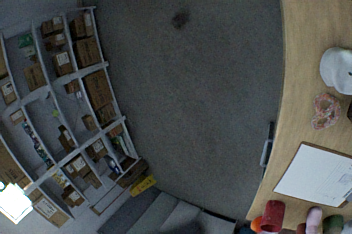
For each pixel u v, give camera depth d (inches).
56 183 66.77
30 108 51.07
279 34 29.01
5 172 31.01
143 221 100.24
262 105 42.74
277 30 28.72
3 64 26.94
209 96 52.23
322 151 9.45
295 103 9.63
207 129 60.74
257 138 49.65
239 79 42.88
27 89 47.79
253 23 31.34
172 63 53.04
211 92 50.93
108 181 104.06
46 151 50.28
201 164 74.97
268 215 13.72
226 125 54.58
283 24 22.53
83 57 60.65
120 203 116.27
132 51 60.13
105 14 55.80
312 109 8.88
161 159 94.74
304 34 6.66
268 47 32.78
